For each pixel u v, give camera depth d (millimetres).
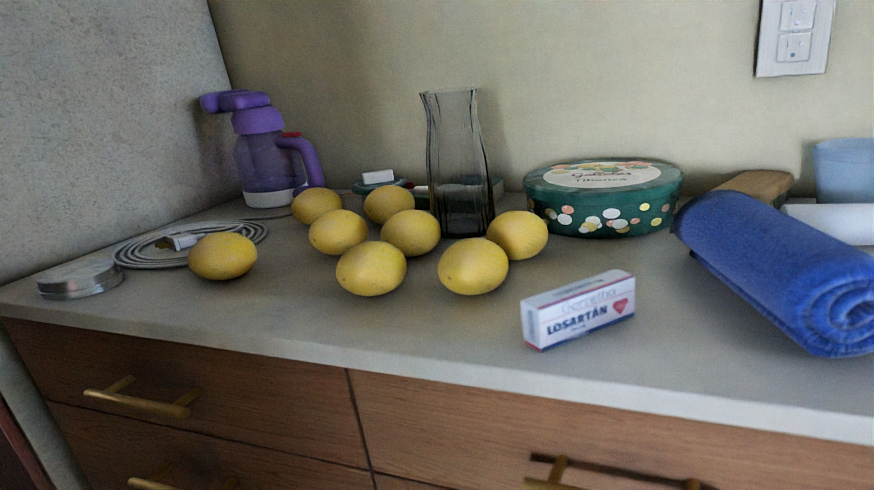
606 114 840
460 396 497
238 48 1011
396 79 932
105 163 847
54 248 792
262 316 578
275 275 680
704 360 440
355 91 967
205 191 1011
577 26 801
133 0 866
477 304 563
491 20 838
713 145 807
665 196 698
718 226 529
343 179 1056
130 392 685
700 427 425
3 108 724
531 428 485
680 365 436
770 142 780
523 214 638
